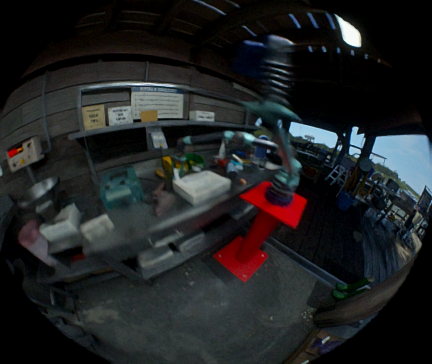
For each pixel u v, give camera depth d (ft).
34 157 0.810
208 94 3.258
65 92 0.937
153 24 0.989
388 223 3.118
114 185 1.656
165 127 3.053
